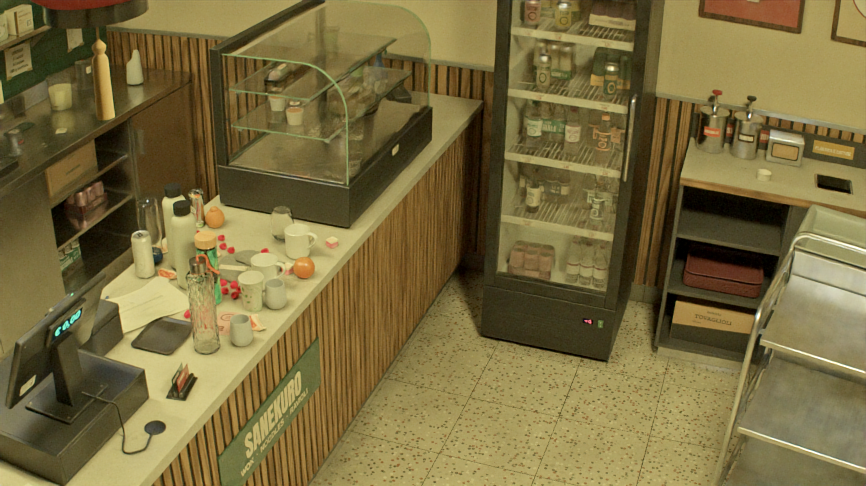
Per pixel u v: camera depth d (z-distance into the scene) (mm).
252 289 2893
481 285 4964
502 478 3667
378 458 3765
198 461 2599
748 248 3985
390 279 3939
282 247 3311
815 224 3539
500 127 4000
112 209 4755
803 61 3999
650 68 3882
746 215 4250
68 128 4439
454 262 4818
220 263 3198
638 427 3941
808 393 3195
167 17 5082
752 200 4354
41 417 2284
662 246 4664
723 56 4132
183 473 2531
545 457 3777
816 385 3236
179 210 2916
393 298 3998
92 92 4899
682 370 4304
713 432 3899
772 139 4053
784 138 4040
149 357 2711
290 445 3216
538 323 4366
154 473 2294
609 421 3980
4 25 4227
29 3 4568
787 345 2841
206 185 5489
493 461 3757
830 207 3731
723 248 4369
